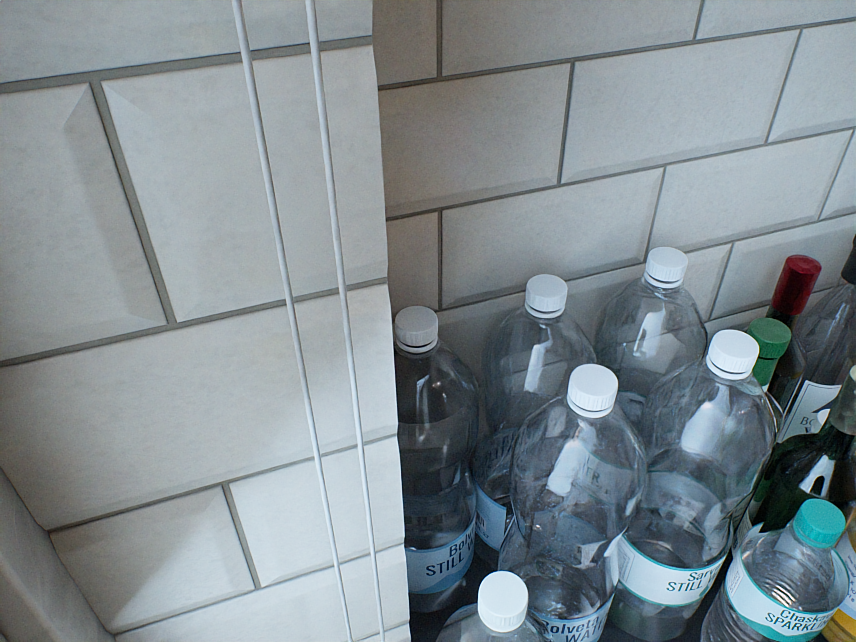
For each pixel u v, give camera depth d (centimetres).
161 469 31.5
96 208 23.4
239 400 30.6
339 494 37.0
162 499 33.4
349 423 34.0
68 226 23.4
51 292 24.6
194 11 20.7
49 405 27.4
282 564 39.1
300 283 28.1
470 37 45.3
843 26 55.5
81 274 24.6
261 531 36.8
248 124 23.3
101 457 29.9
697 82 53.6
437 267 56.5
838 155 64.3
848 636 64.1
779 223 67.3
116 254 24.6
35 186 22.2
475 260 57.0
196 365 28.7
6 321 24.7
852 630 63.1
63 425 28.2
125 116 22.1
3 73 20.2
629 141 54.9
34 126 21.2
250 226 25.7
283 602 41.5
